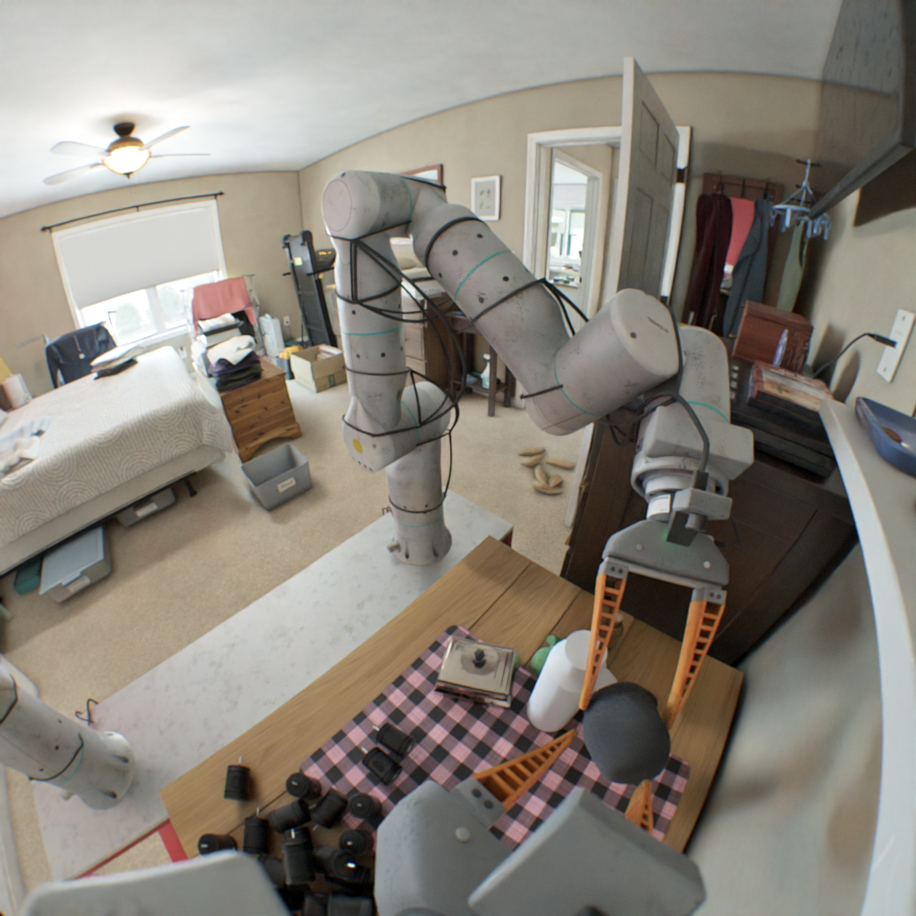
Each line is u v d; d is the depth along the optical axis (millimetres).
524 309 396
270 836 262
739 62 901
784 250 1291
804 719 244
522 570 696
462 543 893
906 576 88
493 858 73
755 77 946
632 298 310
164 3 458
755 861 148
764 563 435
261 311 4112
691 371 320
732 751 345
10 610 906
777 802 189
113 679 864
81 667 849
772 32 612
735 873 155
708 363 321
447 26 1023
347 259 441
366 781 352
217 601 1299
